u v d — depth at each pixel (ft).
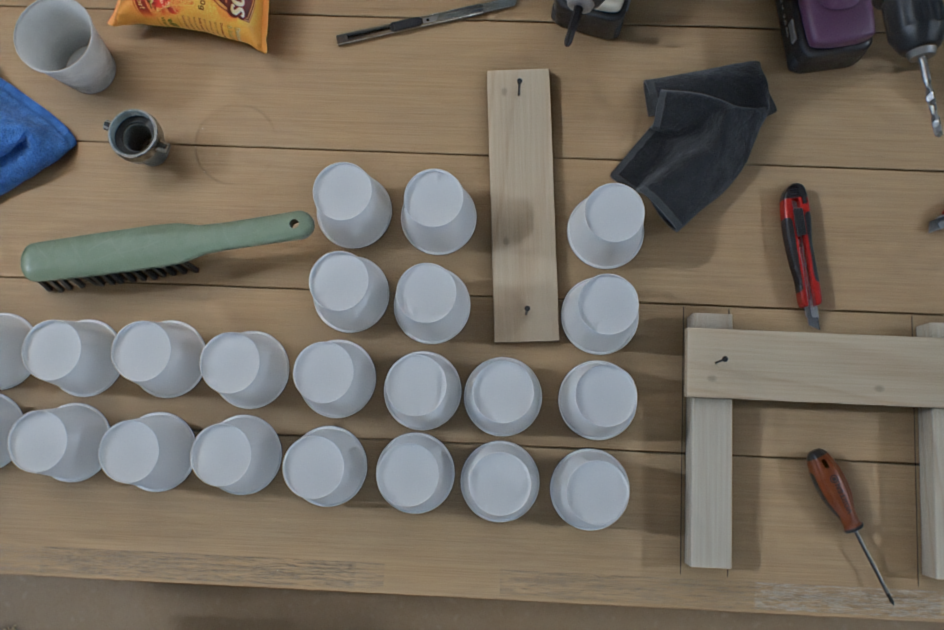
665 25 3.021
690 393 2.706
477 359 2.877
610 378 2.640
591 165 2.957
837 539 2.768
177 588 5.688
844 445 2.807
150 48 3.057
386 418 2.858
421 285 2.695
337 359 2.670
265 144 2.998
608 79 2.997
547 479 2.818
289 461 2.632
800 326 2.863
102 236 2.794
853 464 2.798
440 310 2.683
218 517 2.829
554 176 2.955
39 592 5.708
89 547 2.827
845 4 2.766
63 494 2.853
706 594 2.756
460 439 2.843
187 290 2.935
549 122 2.940
